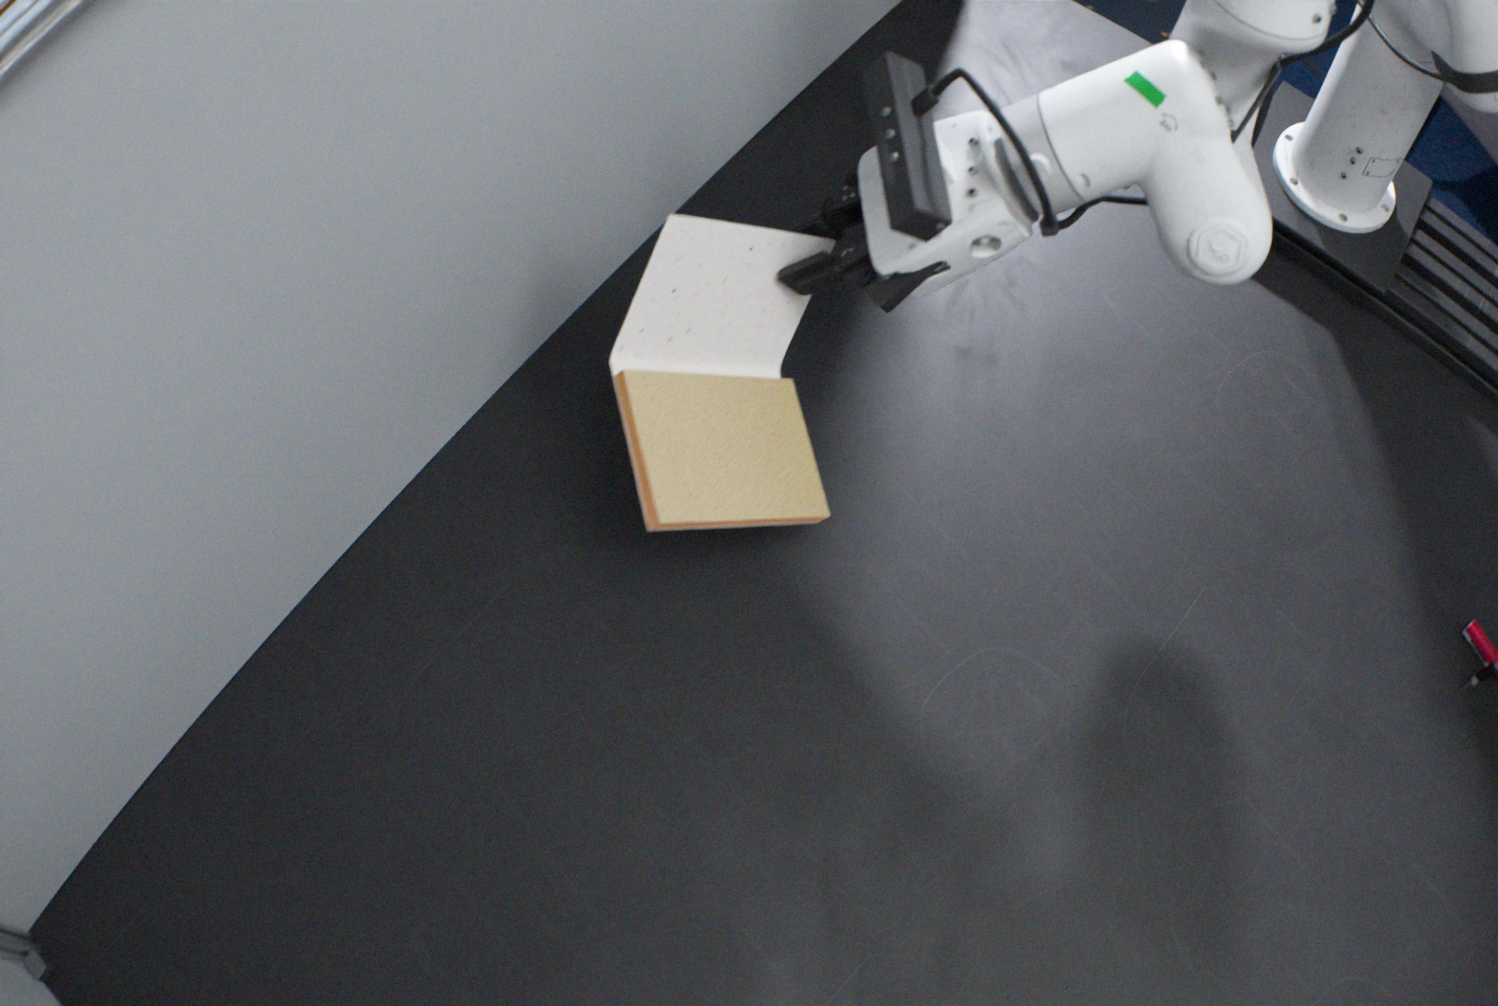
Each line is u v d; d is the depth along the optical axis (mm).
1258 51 677
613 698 833
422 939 761
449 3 623
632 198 934
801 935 764
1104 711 826
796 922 768
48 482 568
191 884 772
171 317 587
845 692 834
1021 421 923
